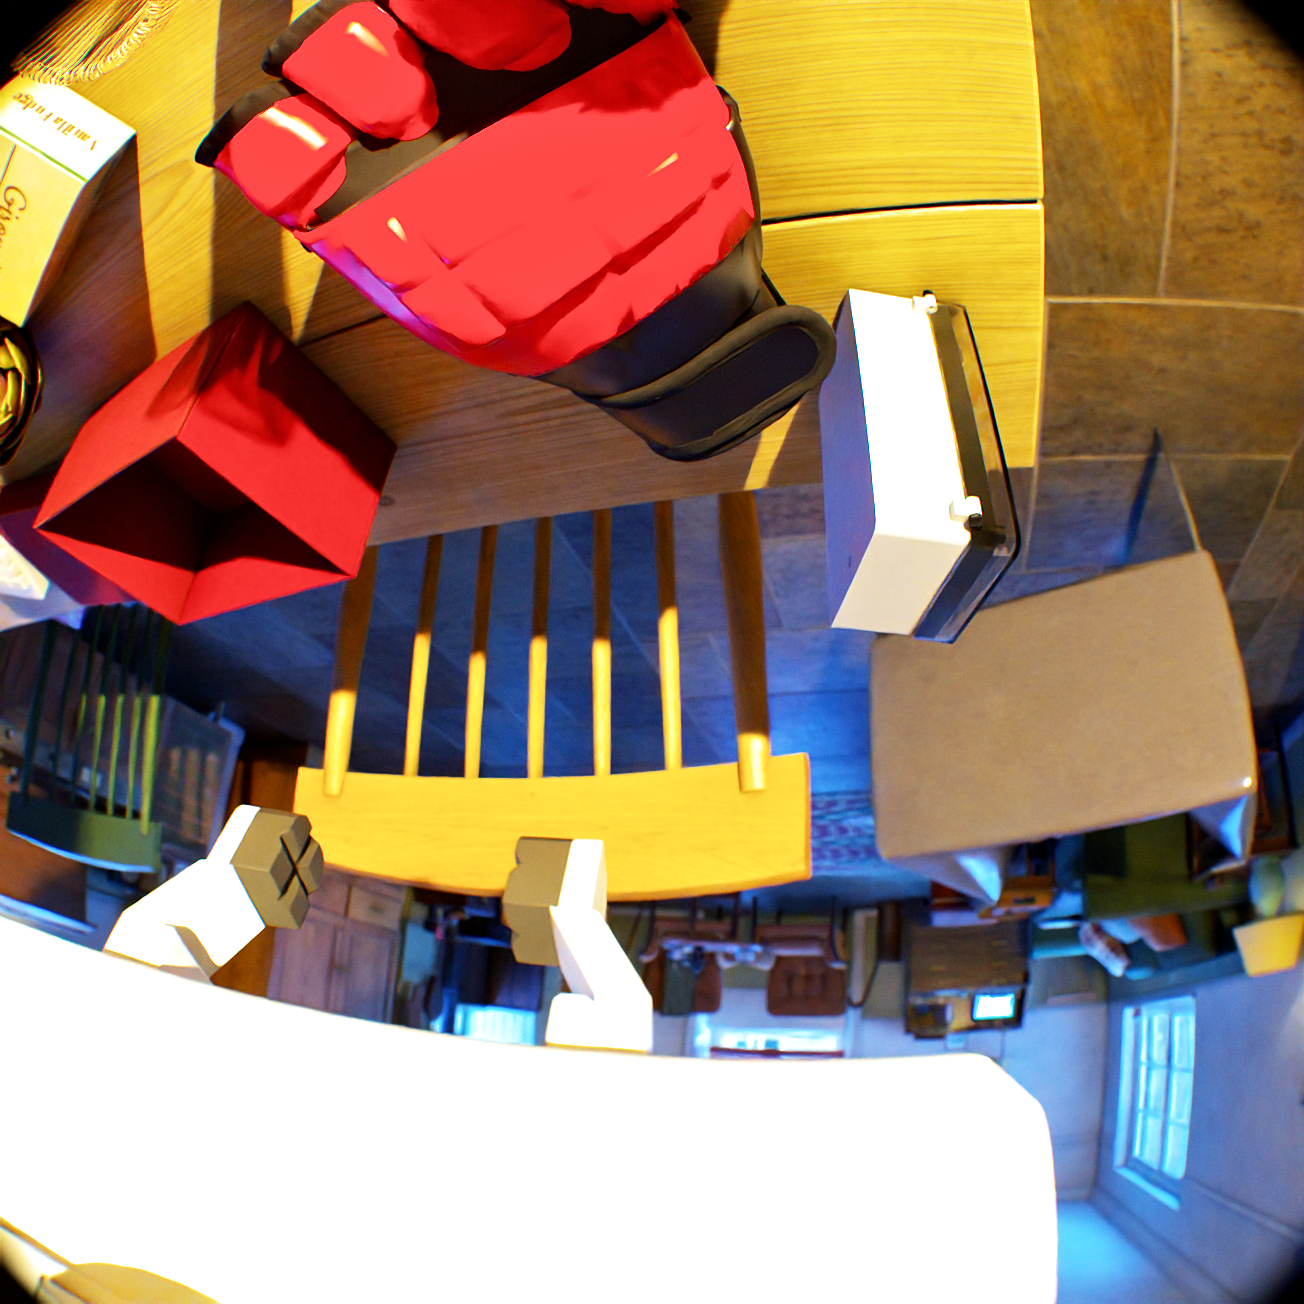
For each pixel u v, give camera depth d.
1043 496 1.524
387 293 0.207
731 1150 0.082
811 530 1.732
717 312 0.243
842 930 6.291
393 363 0.343
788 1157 0.080
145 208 0.243
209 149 0.163
